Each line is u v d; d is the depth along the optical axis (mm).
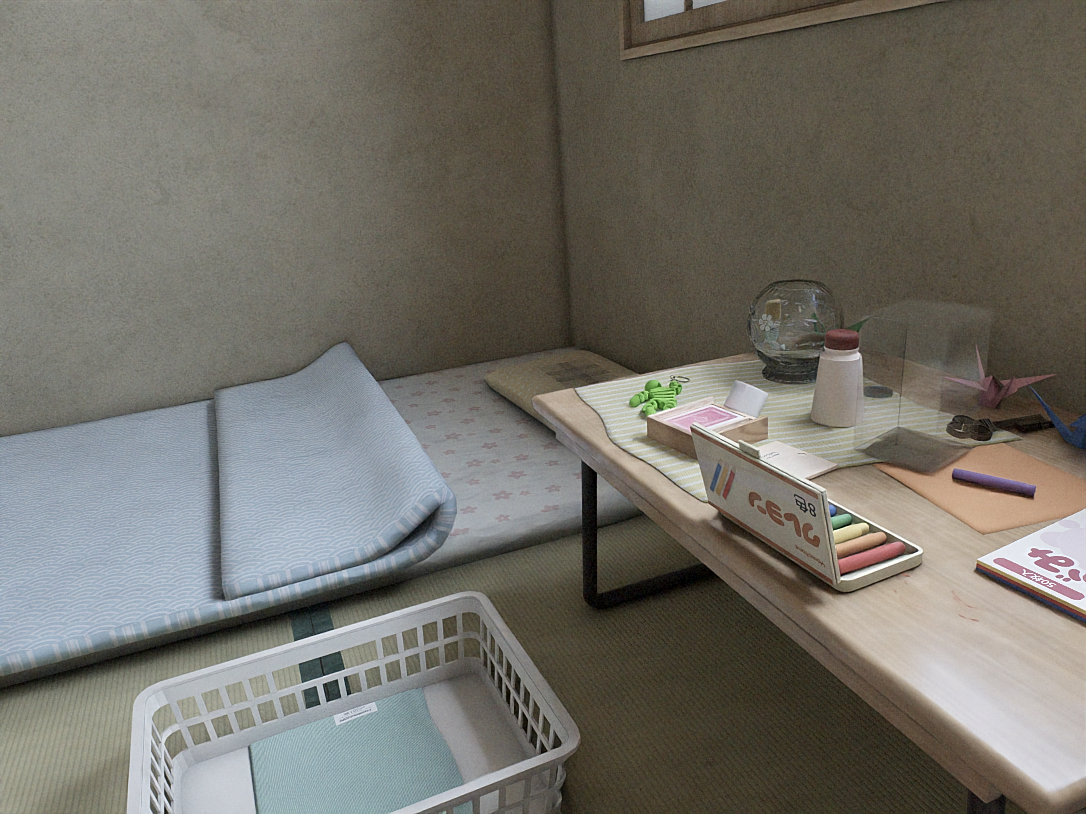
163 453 1783
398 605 1295
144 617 1172
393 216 2199
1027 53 967
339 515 1369
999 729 492
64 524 1481
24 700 1137
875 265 1267
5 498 1613
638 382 1155
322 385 1992
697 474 857
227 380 2169
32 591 1263
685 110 1676
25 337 1958
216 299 2095
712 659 1113
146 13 1848
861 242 1285
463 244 2296
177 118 1937
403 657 1077
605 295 2219
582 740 988
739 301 1631
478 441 1765
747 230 1559
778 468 630
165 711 1094
